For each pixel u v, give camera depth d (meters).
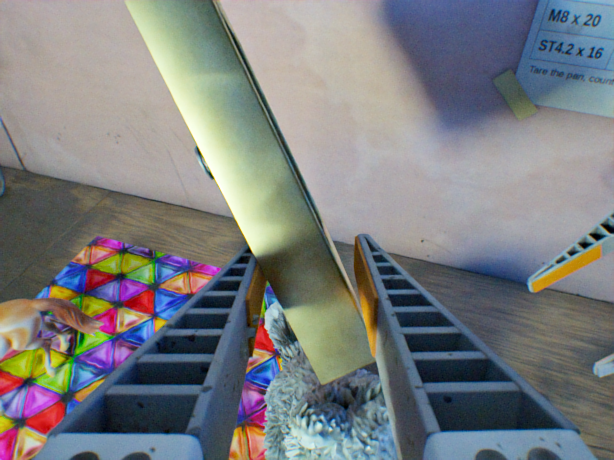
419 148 0.591
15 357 0.604
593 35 0.436
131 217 0.818
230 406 0.089
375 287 0.116
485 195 0.603
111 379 0.077
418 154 0.597
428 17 0.482
